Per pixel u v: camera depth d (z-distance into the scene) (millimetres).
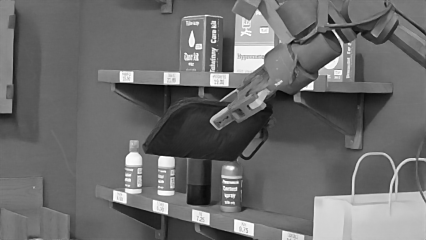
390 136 1803
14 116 2771
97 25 2784
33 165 2815
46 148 2837
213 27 2109
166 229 2460
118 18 2679
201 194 2142
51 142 2846
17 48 2765
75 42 2876
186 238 2391
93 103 2804
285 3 1325
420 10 1736
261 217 2015
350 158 1896
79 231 2885
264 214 2061
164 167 2336
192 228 2368
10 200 2761
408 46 1349
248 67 2001
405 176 1770
